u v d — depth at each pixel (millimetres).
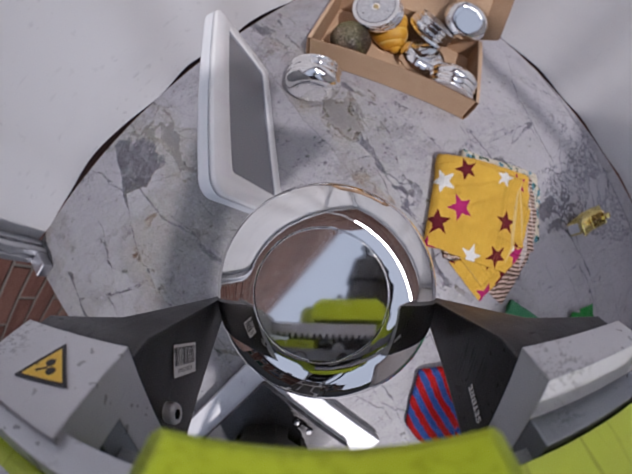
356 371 85
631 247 422
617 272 408
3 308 417
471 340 70
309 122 409
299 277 89
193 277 367
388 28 372
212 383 346
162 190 382
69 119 293
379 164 405
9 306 439
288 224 92
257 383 333
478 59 391
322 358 86
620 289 403
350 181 398
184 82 411
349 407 351
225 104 258
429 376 351
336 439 314
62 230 362
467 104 388
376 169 403
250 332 89
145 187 381
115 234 368
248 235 95
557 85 455
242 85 315
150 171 385
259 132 347
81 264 357
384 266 87
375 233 89
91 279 355
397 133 414
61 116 276
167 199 381
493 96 442
